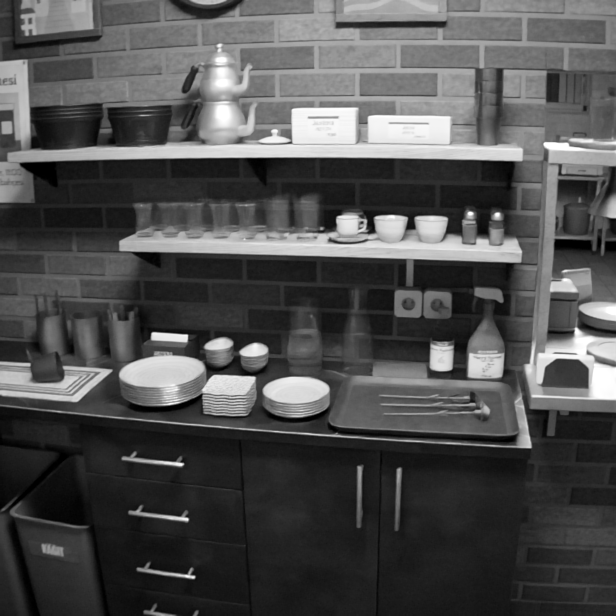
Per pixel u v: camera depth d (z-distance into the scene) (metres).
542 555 2.221
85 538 1.970
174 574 1.863
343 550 1.792
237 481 1.790
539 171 1.904
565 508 2.164
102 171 2.134
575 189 8.340
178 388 1.811
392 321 2.099
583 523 2.165
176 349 2.086
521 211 1.945
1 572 2.086
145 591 1.954
